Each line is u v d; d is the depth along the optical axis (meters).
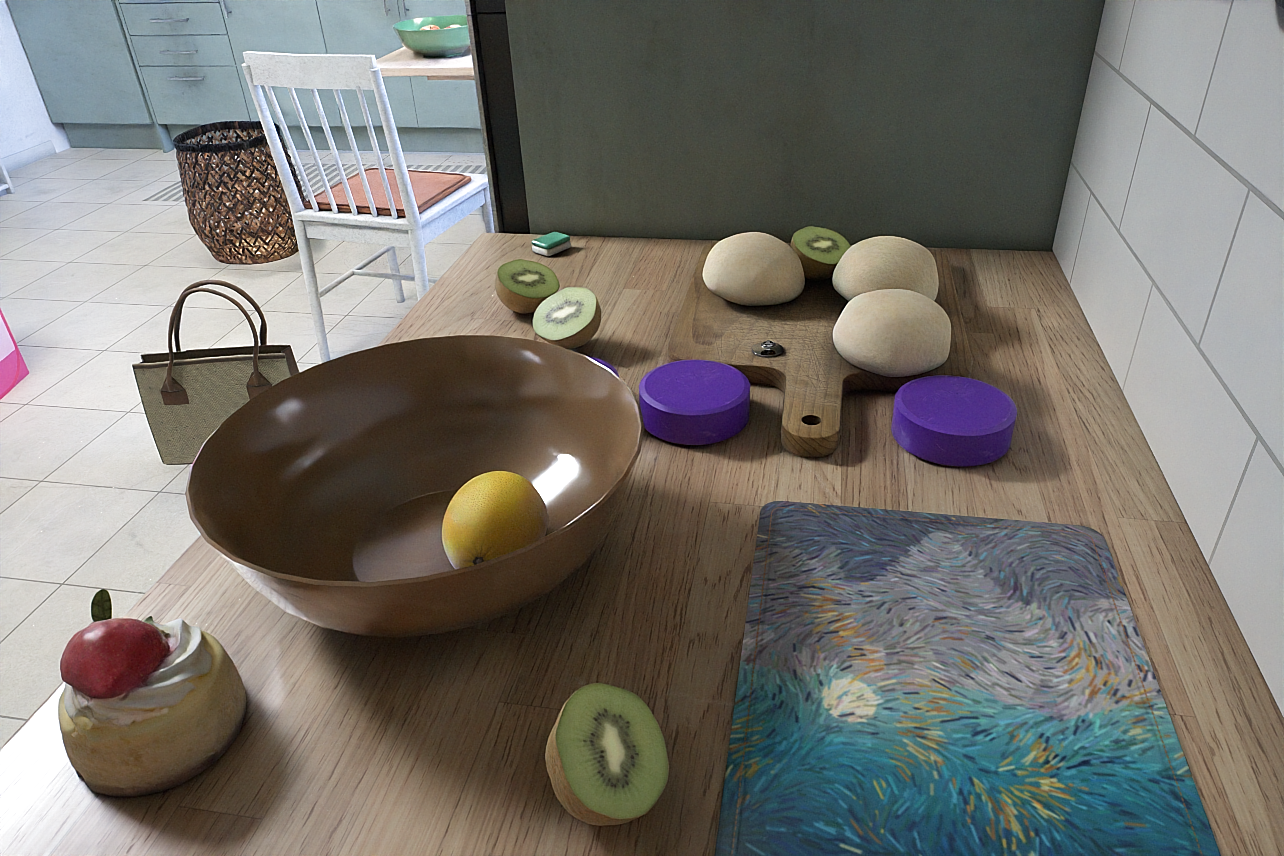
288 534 0.540
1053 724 0.434
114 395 2.615
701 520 0.577
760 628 0.494
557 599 0.521
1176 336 0.594
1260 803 0.397
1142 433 0.642
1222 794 0.401
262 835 0.401
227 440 0.530
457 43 2.754
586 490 0.565
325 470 0.587
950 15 0.833
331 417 0.596
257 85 2.308
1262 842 0.382
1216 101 0.557
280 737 0.445
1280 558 0.446
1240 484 0.492
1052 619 0.492
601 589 0.526
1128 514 0.567
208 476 0.503
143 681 0.411
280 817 0.408
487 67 0.950
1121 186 0.725
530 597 0.463
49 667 1.728
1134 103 0.708
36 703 1.654
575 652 0.486
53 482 2.252
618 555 0.551
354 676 0.477
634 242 0.989
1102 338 0.746
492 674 0.475
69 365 2.784
